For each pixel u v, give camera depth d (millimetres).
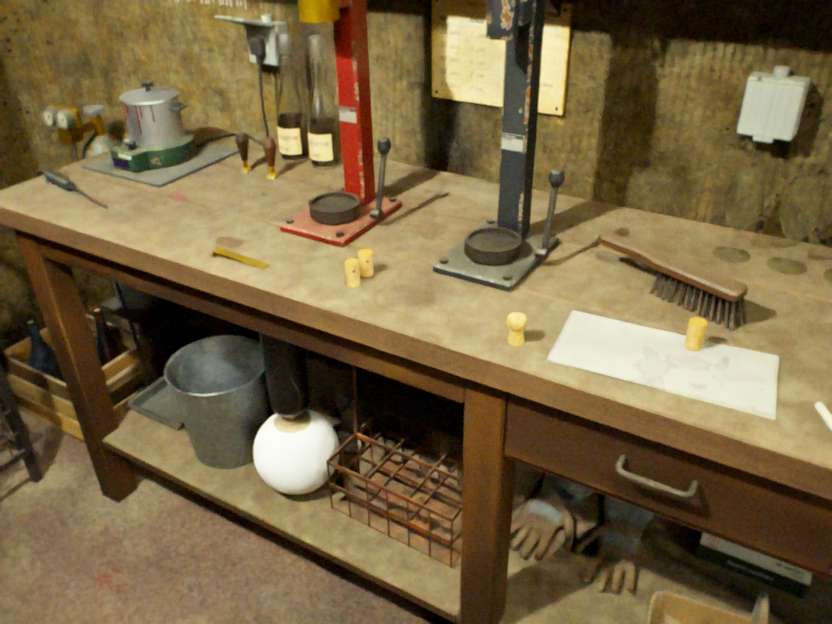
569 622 1456
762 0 1224
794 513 954
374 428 1959
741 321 1134
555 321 1143
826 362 1040
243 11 1791
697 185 1421
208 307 1415
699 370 1025
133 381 2340
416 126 1686
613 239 1229
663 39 1332
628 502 1104
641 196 1488
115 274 1529
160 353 2678
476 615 1421
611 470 1079
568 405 1026
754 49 1263
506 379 1062
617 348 1074
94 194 1613
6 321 2352
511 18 1077
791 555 986
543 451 1131
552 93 1475
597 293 1213
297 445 1650
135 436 1950
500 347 1086
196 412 1724
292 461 1645
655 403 970
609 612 1474
